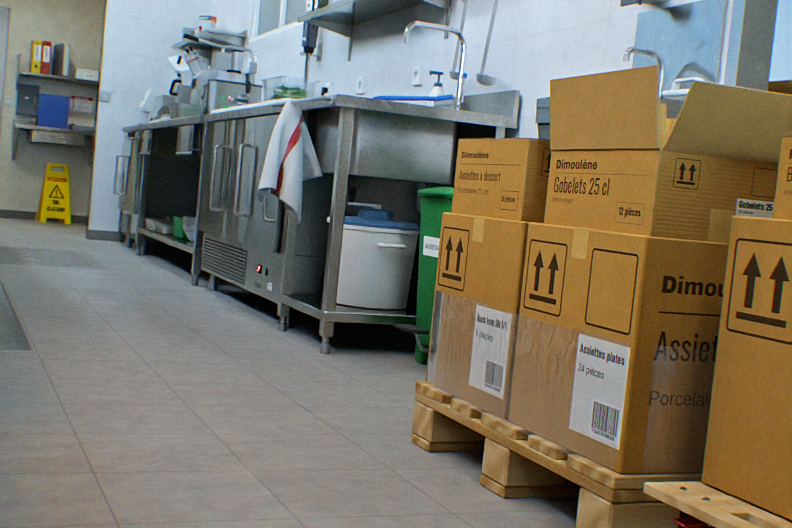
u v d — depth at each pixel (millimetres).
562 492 2126
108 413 2478
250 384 3005
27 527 1651
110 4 8386
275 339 3934
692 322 1790
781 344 1591
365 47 5393
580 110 1962
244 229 4623
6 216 10485
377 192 4348
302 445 2349
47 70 10238
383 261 3888
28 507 1747
